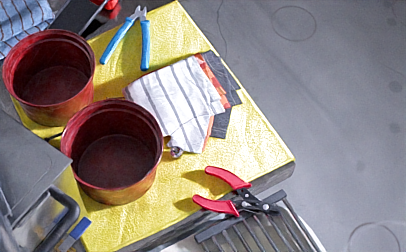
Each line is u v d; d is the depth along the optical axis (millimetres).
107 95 1132
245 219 992
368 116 2063
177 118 1069
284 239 967
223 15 2338
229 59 2234
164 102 1082
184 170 1043
